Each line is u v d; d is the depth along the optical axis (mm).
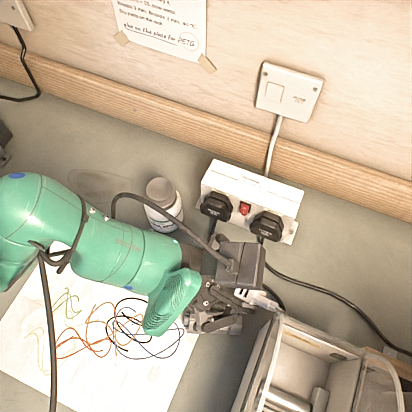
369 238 631
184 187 678
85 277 372
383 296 586
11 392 525
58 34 634
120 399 520
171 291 374
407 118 484
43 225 308
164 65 590
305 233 636
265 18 447
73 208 340
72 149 717
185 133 694
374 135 533
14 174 317
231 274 341
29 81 770
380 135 528
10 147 719
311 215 651
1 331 563
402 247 624
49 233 313
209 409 515
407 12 375
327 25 422
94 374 535
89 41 616
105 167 698
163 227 609
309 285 588
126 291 590
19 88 789
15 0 583
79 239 334
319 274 603
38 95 768
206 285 460
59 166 699
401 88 451
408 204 600
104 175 690
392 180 580
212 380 532
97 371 537
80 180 685
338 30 422
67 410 515
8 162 703
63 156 709
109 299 584
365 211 655
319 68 475
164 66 592
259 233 566
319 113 541
